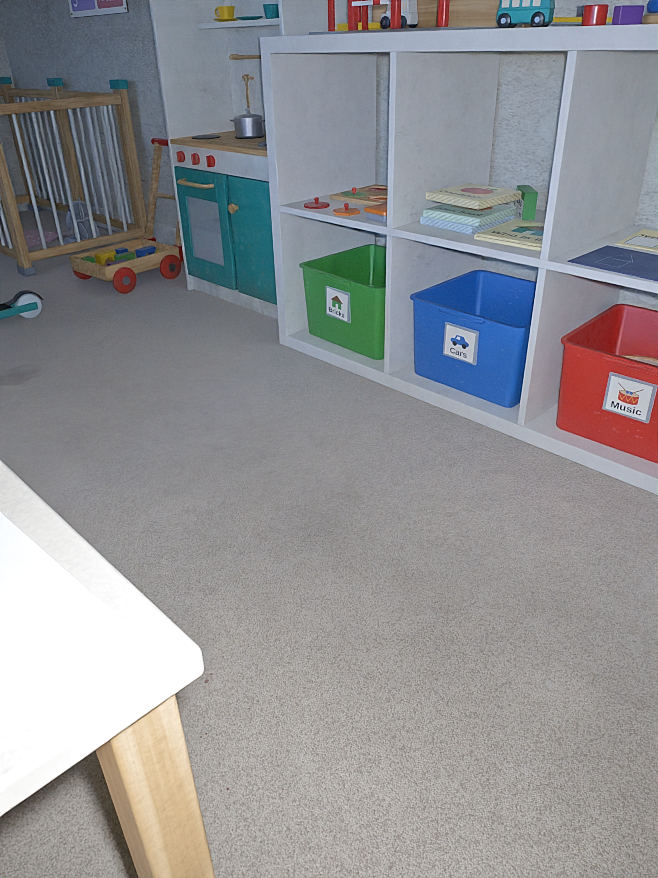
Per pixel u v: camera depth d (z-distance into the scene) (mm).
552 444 1397
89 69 2835
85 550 431
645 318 1467
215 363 1841
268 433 1507
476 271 1725
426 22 1525
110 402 1657
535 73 1515
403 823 750
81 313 2213
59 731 318
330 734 850
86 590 391
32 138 3325
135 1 2442
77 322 2142
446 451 1423
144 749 377
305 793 784
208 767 815
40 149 2470
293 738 846
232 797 781
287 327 1901
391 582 1086
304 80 1642
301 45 1472
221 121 2238
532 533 1183
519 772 800
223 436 1500
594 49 1053
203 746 840
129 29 2531
